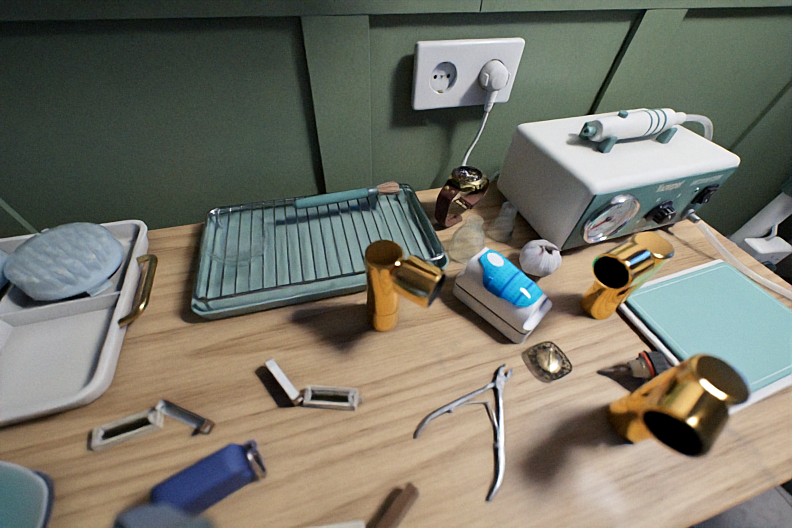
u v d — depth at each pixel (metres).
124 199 0.443
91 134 0.376
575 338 0.359
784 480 0.276
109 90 0.351
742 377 0.219
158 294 0.375
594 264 0.308
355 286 0.369
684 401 0.203
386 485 0.262
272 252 0.422
